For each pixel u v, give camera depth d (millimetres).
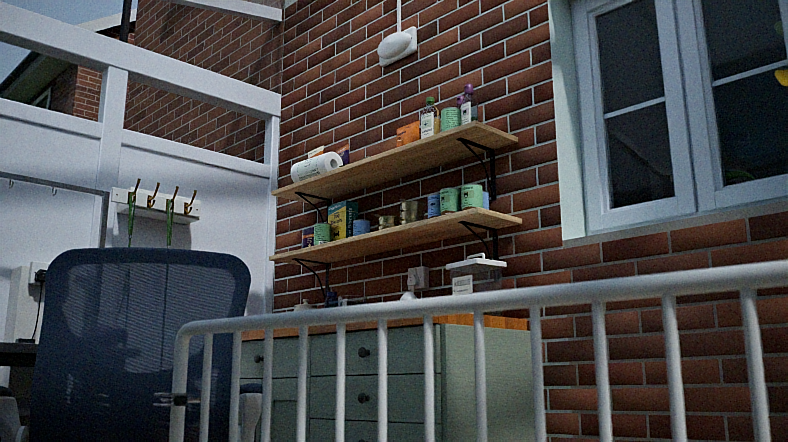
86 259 1812
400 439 2089
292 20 3754
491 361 2179
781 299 1806
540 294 597
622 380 2088
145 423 1638
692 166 2202
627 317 2109
